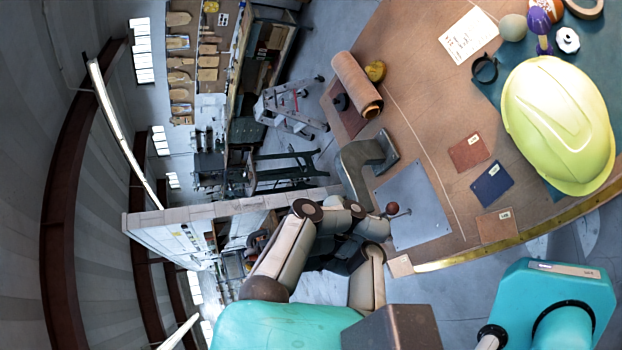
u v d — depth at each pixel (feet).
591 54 0.358
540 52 0.683
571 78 0.398
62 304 1.967
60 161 3.193
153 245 5.900
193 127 14.032
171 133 13.525
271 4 8.070
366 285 0.301
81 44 3.371
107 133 6.975
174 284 14.420
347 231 0.353
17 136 1.385
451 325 3.984
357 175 1.852
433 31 1.411
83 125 3.770
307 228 0.268
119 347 4.066
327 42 7.279
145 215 4.487
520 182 1.045
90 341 2.693
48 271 2.044
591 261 1.315
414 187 1.927
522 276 0.910
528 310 0.814
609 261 0.957
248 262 7.360
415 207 1.936
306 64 8.888
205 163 16.616
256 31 7.247
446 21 1.269
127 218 4.202
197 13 7.010
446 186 1.620
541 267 0.837
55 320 1.629
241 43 8.039
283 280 0.197
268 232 6.646
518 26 0.693
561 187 0.744
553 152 0.575
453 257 1.576
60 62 2.536
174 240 6.091
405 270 2.076
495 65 1.043
